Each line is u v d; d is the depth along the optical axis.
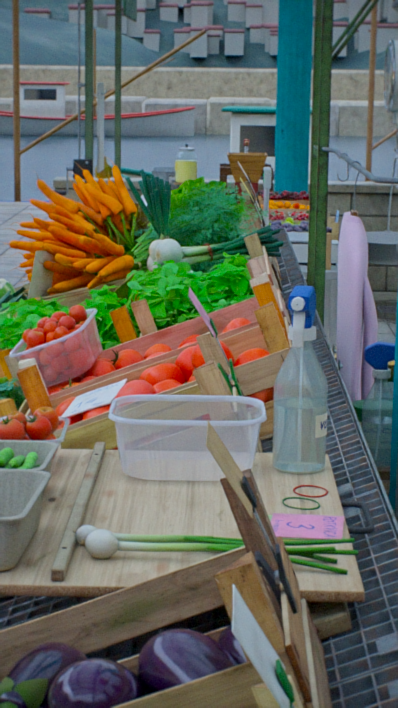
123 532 1.707
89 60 7.300
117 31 9.229
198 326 3.001
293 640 1.232
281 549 1.444
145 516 1.770
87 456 2.040
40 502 1.681
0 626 1.994
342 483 2.061
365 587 1.654
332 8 3.922
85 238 3.468
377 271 11.996
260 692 1.172
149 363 2.718
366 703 1.382
